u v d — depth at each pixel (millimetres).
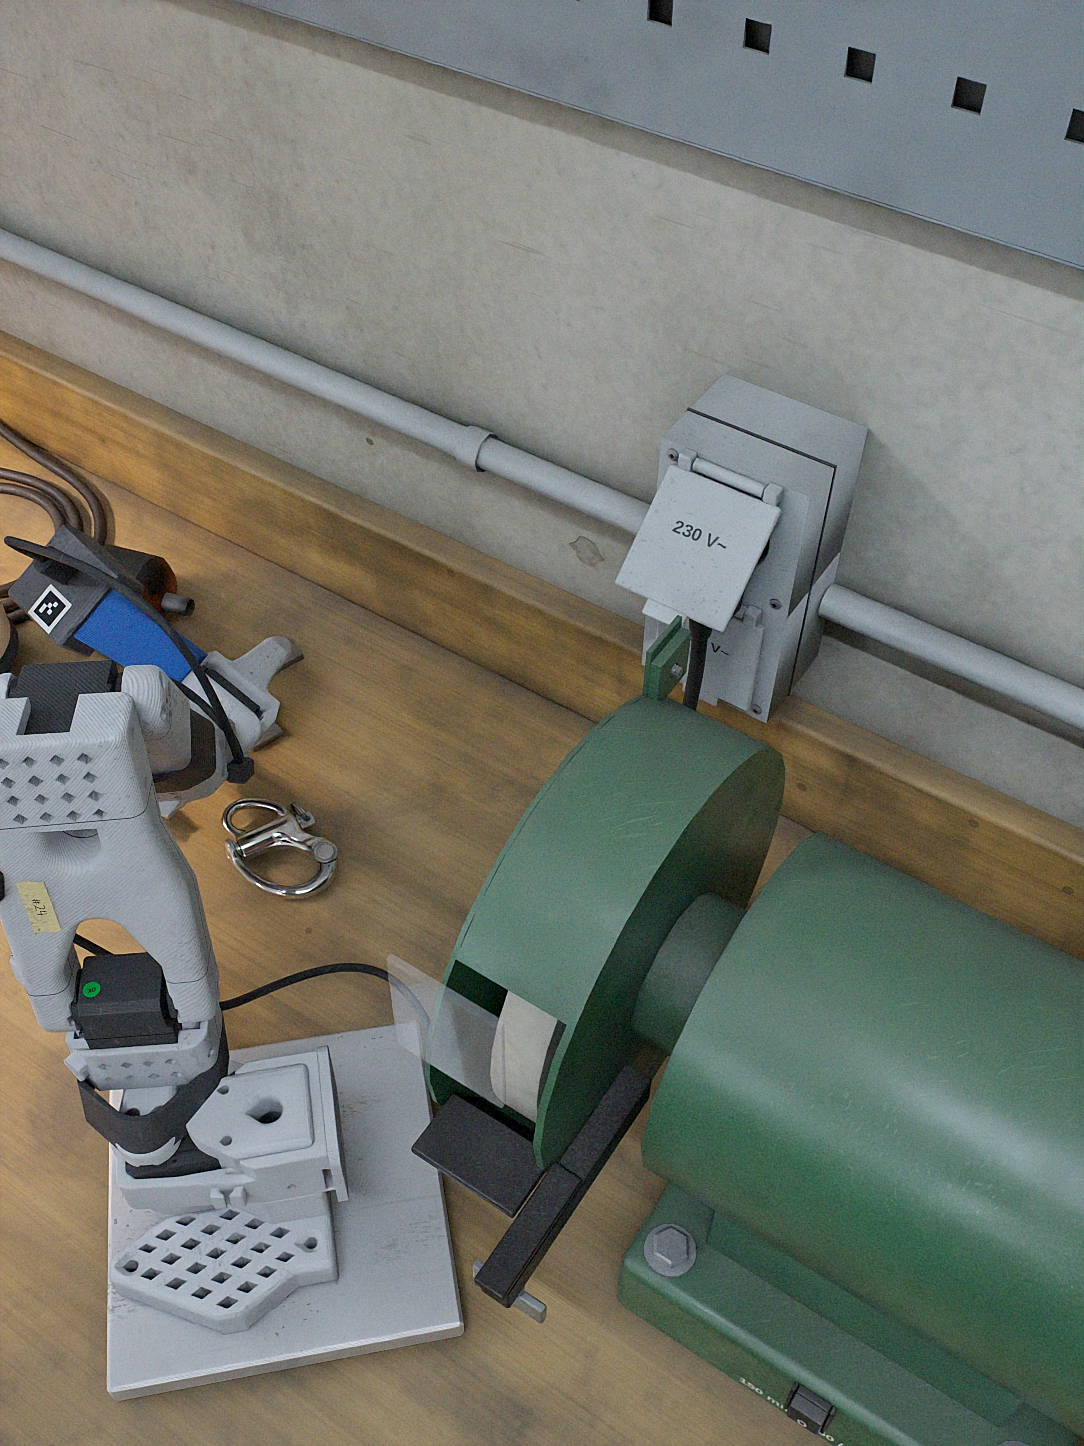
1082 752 623
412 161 623
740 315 578
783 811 739
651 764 479
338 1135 550
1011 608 595
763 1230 475
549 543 736
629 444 659
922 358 543
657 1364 565
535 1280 587
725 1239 538
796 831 738
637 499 672
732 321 582
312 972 619
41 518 893
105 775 439
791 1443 547
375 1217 589
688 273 579
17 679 466
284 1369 563
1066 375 514
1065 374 514
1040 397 525
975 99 470
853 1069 438
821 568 611
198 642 824
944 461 567
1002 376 529
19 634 827
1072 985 455
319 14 583
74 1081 643
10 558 869
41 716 447
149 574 795
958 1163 425
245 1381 560
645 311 604
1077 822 652
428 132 608
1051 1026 438
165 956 493
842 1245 449
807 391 583
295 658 811
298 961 685
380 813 744
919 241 513
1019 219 473
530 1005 472
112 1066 530
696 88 508
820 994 449
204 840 731
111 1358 552
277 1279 555
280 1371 563
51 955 488
